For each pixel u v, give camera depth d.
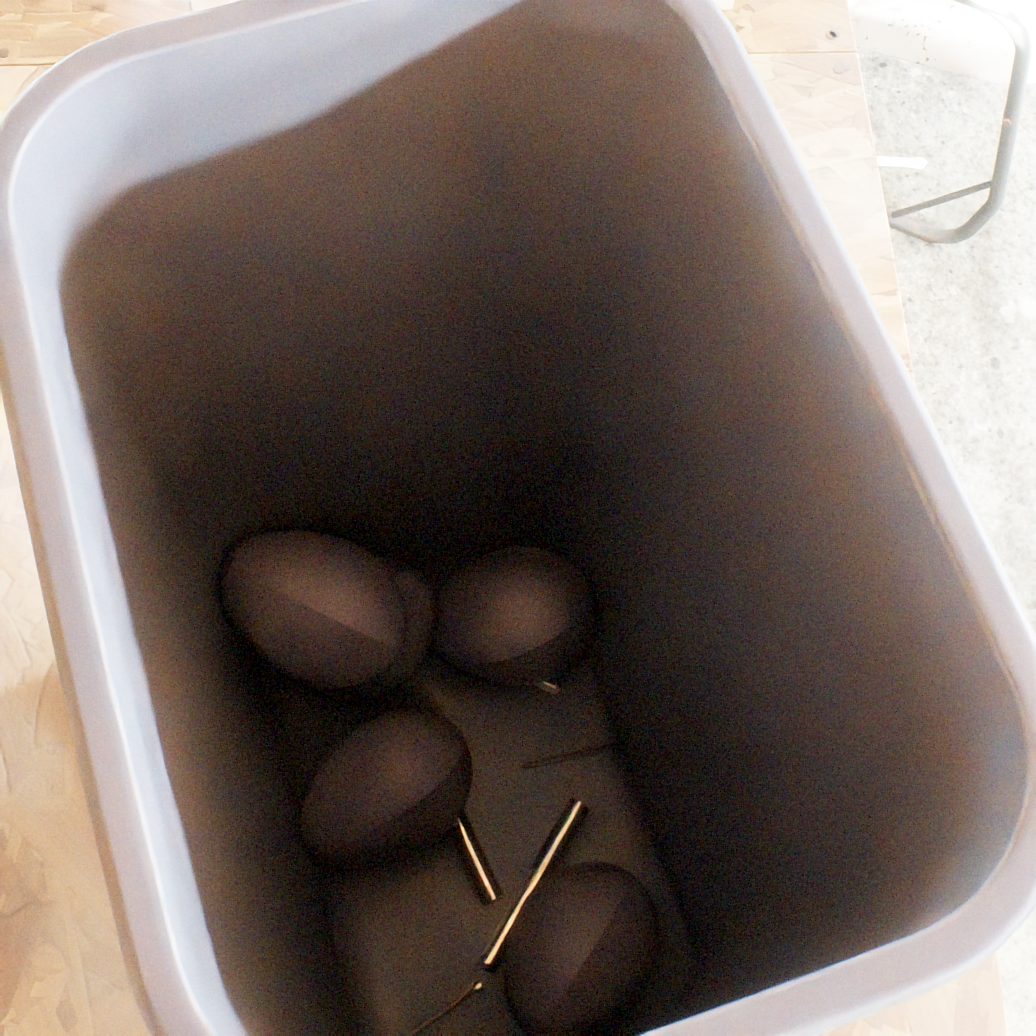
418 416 0.680
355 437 0.678
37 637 0.781
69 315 0.496
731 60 0.470
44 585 0.391
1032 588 2.444
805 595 0.486
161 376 0.583
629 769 0.730
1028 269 2.743
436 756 0.684
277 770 0.696
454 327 0.636
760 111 0.461
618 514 0.661
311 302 0.594
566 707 0.758
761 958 0.556
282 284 0.581
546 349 0.652
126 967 0.344
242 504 0.685
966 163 2.859
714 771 0.608
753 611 0.532
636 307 0.583
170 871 0.368
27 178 0.462
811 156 0.921
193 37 0.478
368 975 0.693
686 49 0.485
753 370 0.489
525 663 0.702
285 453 0.671
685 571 0.592
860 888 0.467
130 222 0.523
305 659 0.656
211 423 0.629
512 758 0.745
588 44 0.516
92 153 0.491
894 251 2.767
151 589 0.491
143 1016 0.339
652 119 0.520
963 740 0.401
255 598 0.659
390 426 0.679
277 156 0.527
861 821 0.476
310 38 0.490
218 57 0.485
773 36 0.966
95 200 0.503
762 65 0.955
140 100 0.488
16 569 0.799
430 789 0.677
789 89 0.946
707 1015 0.336
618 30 0.506
